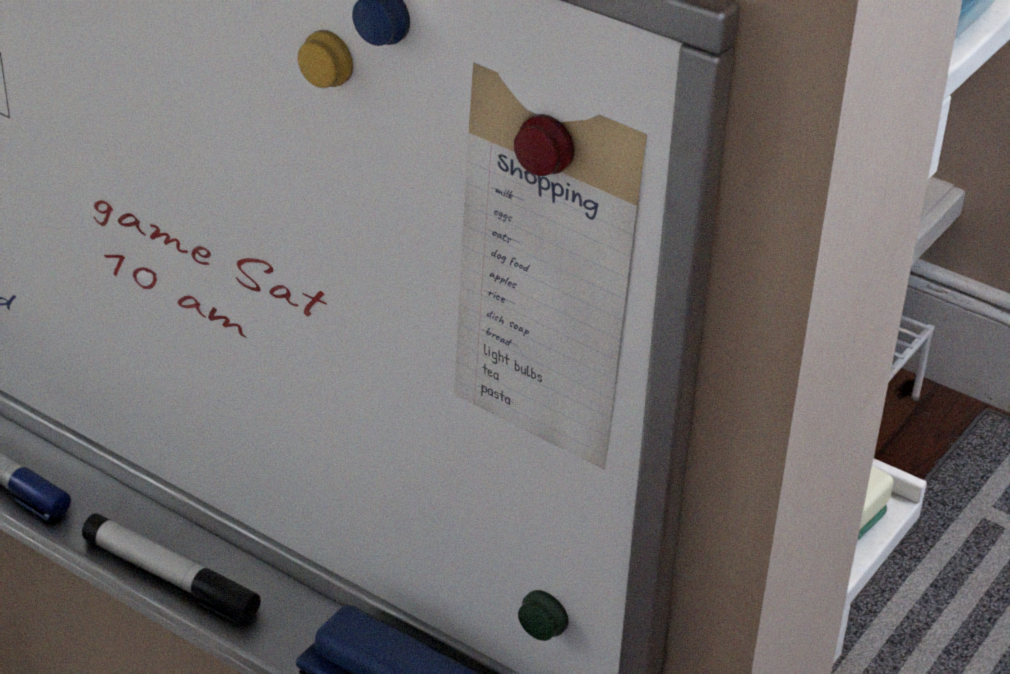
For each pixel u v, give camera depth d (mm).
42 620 1438
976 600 2442
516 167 897
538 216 904
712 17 782
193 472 1191
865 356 948
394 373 1026
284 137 985
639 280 886
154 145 1053
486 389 987
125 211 1099
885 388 1000
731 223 853
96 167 1095
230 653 1112
